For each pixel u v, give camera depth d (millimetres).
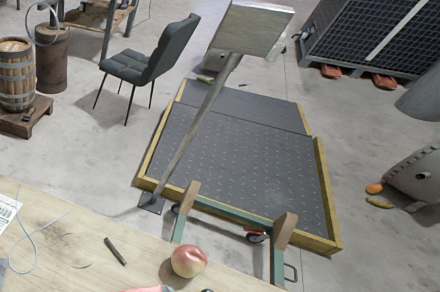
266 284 660
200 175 2036
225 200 1884
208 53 2946
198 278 669
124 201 1970
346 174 2155
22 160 2239
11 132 2437
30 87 2238
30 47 2052
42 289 651
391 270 1639
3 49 2080
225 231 1811
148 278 669
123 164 2215
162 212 1908
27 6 4697
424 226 1843
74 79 3097
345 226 1840
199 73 3205
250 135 2345
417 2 2585
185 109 2593
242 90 2955
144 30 4041
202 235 1790
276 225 1596
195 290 650
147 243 731
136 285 658
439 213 1913
